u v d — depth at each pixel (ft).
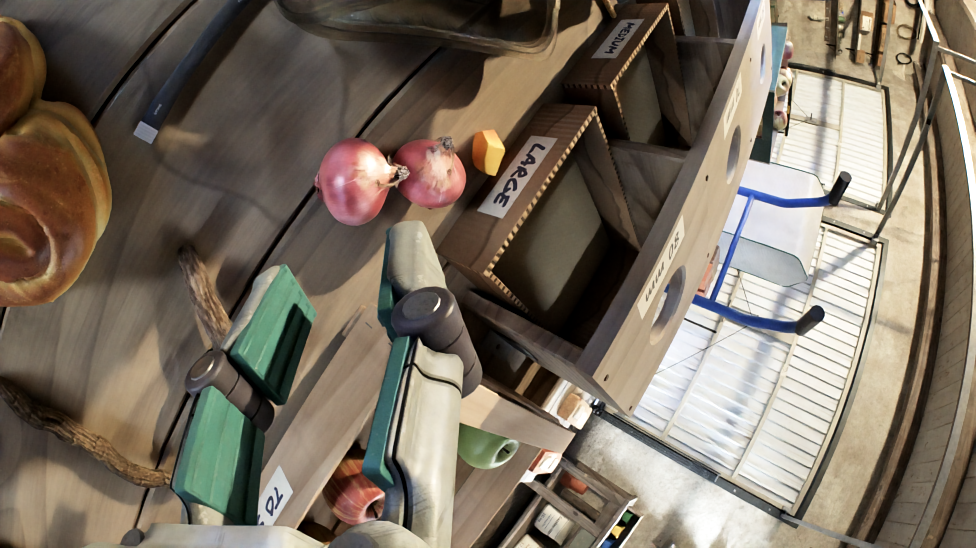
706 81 1.316
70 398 0.440
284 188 0.670
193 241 0.573
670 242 0.904
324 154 0.703
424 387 0.222
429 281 0.309
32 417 0.347
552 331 1.525
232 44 0.486
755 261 5.714
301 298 0.404
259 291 0.346
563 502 8.252
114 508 0.534
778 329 2.011
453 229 1.016
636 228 1.484
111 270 0.467
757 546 6.656
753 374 8.939
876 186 8.516
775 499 7.125
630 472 9.353
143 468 0.560
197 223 0.568
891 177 6.851
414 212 0.920
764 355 8.977
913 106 7.970
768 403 8.245
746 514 7.221
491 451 1.197
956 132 5.126
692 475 8.460
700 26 1.576
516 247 1.161
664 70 1.364
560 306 1.496
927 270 6.506
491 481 1.492
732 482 7.848
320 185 0.646
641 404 10.241
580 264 1.493
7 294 0.261
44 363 0.389
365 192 0.640
